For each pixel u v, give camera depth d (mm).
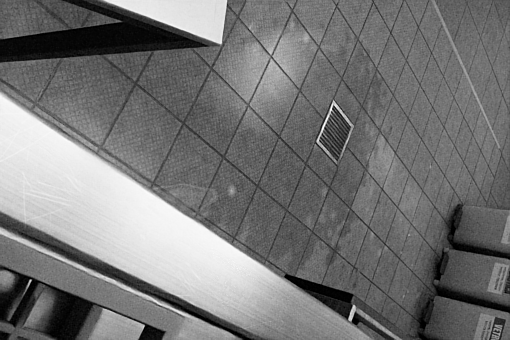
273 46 1824
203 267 448
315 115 2051
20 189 325
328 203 2187
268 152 1867
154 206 402
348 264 2361
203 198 1662
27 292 340
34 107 1230
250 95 1766
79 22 1288
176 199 1580
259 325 513
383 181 2515
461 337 2853
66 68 1277
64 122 1290
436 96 2850
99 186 365
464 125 3186
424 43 2671
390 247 2645
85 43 653
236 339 512
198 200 1645
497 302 2851
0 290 336
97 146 1364
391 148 2540
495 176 3715
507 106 3738
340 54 2130
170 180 1553
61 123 1283
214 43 528
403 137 2616
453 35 2922
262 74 1801
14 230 339
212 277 458
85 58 1310
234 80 1703
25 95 1212
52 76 1254
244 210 1808
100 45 630
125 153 1428
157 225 407
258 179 1844
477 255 3019
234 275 478
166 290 421
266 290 515
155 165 1507
